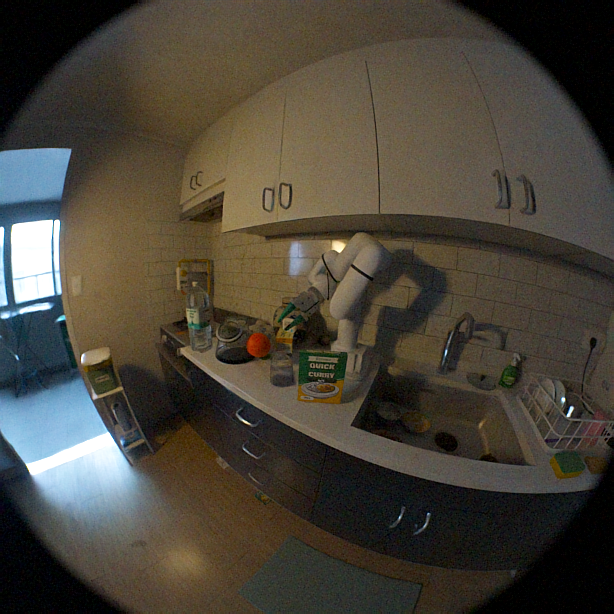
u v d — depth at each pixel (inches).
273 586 11.61
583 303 9.34
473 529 7.37
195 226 52.30
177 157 40.23
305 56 15.68
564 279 11.95
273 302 47.55
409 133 14.54
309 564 16.38
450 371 25.91
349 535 18.39
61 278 22.77
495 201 11.48
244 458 29.24
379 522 14.76
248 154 28.35
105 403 33.73
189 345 36.83
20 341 26.97
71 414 34.22
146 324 44.78
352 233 33.55
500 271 19.89
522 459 7.94
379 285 32.63
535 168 6.96
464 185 13.08
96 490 17.75
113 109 15.96
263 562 16.41
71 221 22.10
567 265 11.12
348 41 11.32
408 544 12.36
